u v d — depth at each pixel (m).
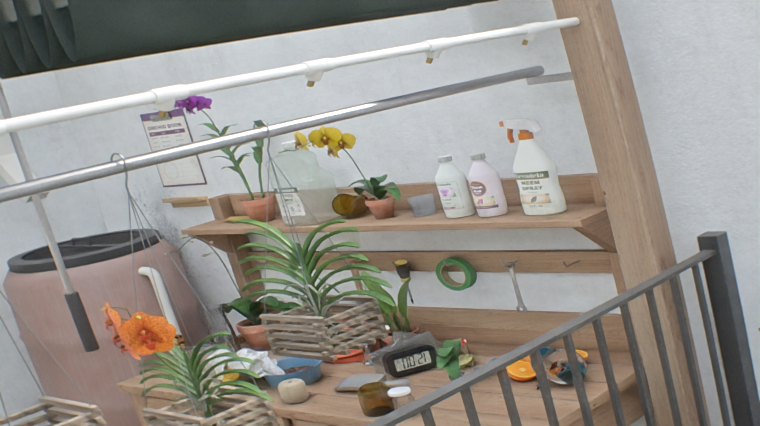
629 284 2.431
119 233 3.780
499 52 2.680
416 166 2.986
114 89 3.736
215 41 1.967
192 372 1.770
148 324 1.652
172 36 1.792
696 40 2.338
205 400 1.777
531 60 2.630
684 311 2.448
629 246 2.395
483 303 3.009
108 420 3.448
